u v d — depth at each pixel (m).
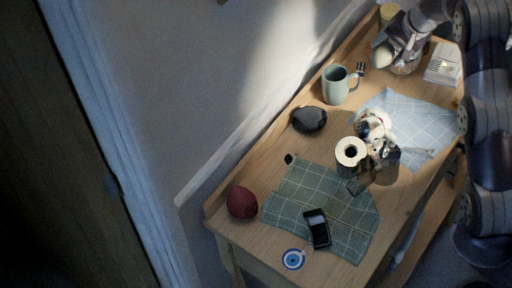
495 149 1.065
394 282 1.972
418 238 2.063
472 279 1.939
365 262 1.404
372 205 1.483
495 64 1.056
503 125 1.059
